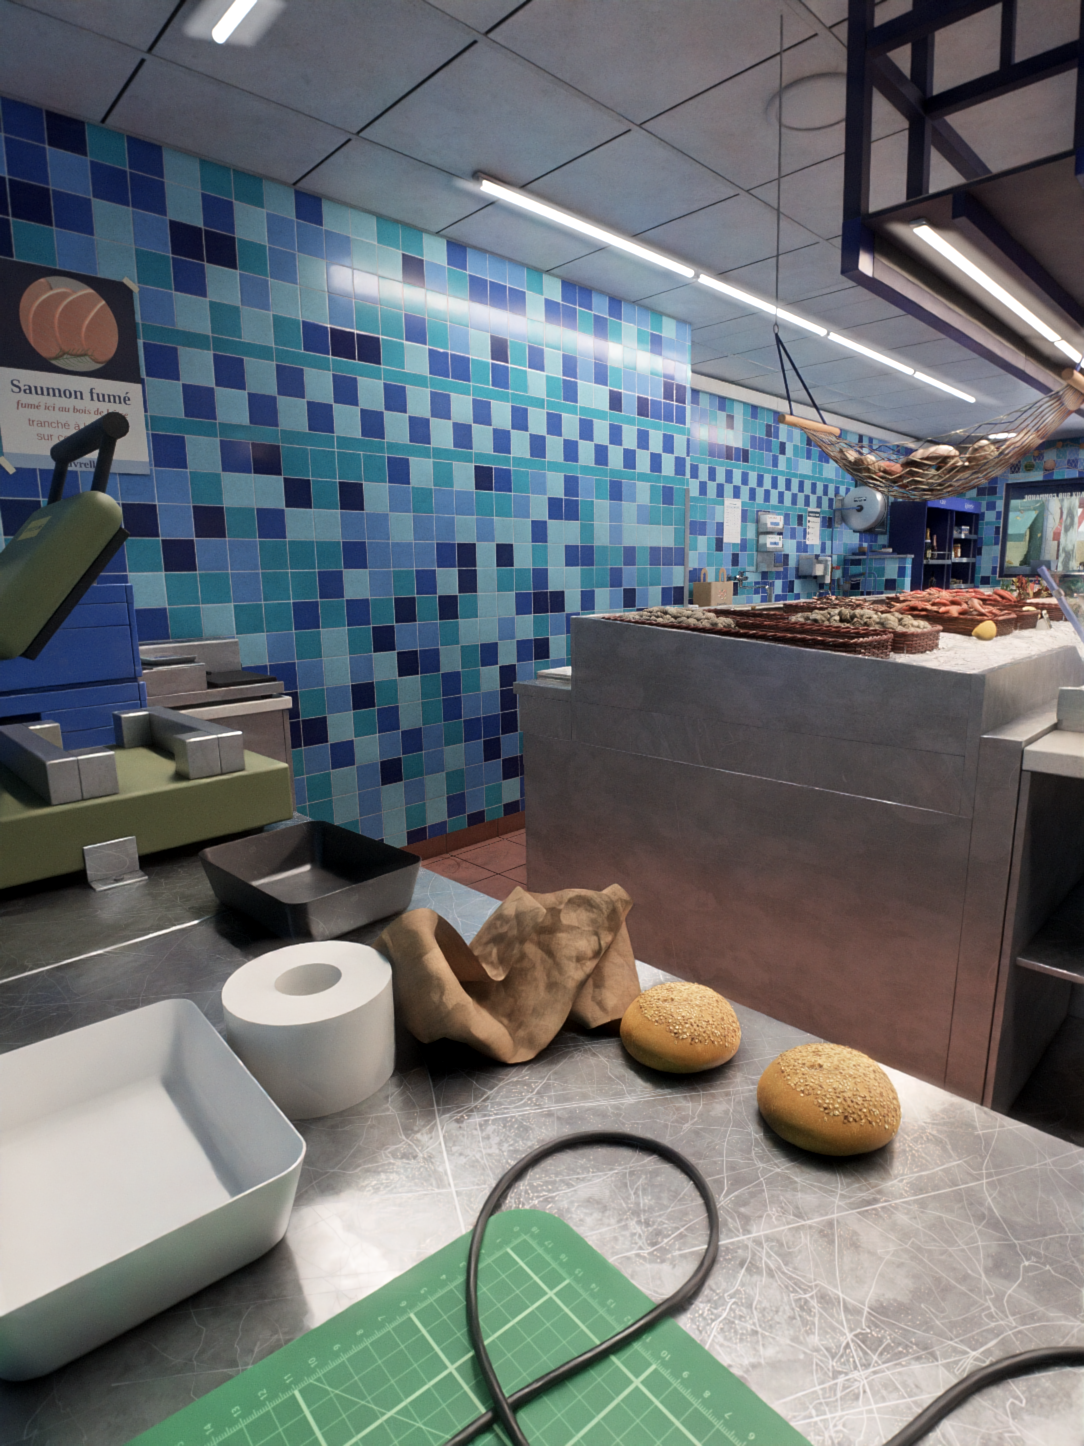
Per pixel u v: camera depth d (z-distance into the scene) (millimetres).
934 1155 395
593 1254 339
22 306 2095
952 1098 438
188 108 2103
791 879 1656
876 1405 273
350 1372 287
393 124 2223
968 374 5227
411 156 2403
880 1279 324
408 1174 391
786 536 6245
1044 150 2372
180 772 867
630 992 527
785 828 1649
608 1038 506
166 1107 441
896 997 1522
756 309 3904
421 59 1933
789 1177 384
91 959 621
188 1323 309
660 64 1969
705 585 5291
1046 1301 310
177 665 2110
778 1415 268
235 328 2508
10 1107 414
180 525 2471
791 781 1624
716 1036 464
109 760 787
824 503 6623
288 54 1895
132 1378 286
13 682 1062
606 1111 436
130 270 2271
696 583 5336
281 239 2572
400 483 3020
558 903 543
